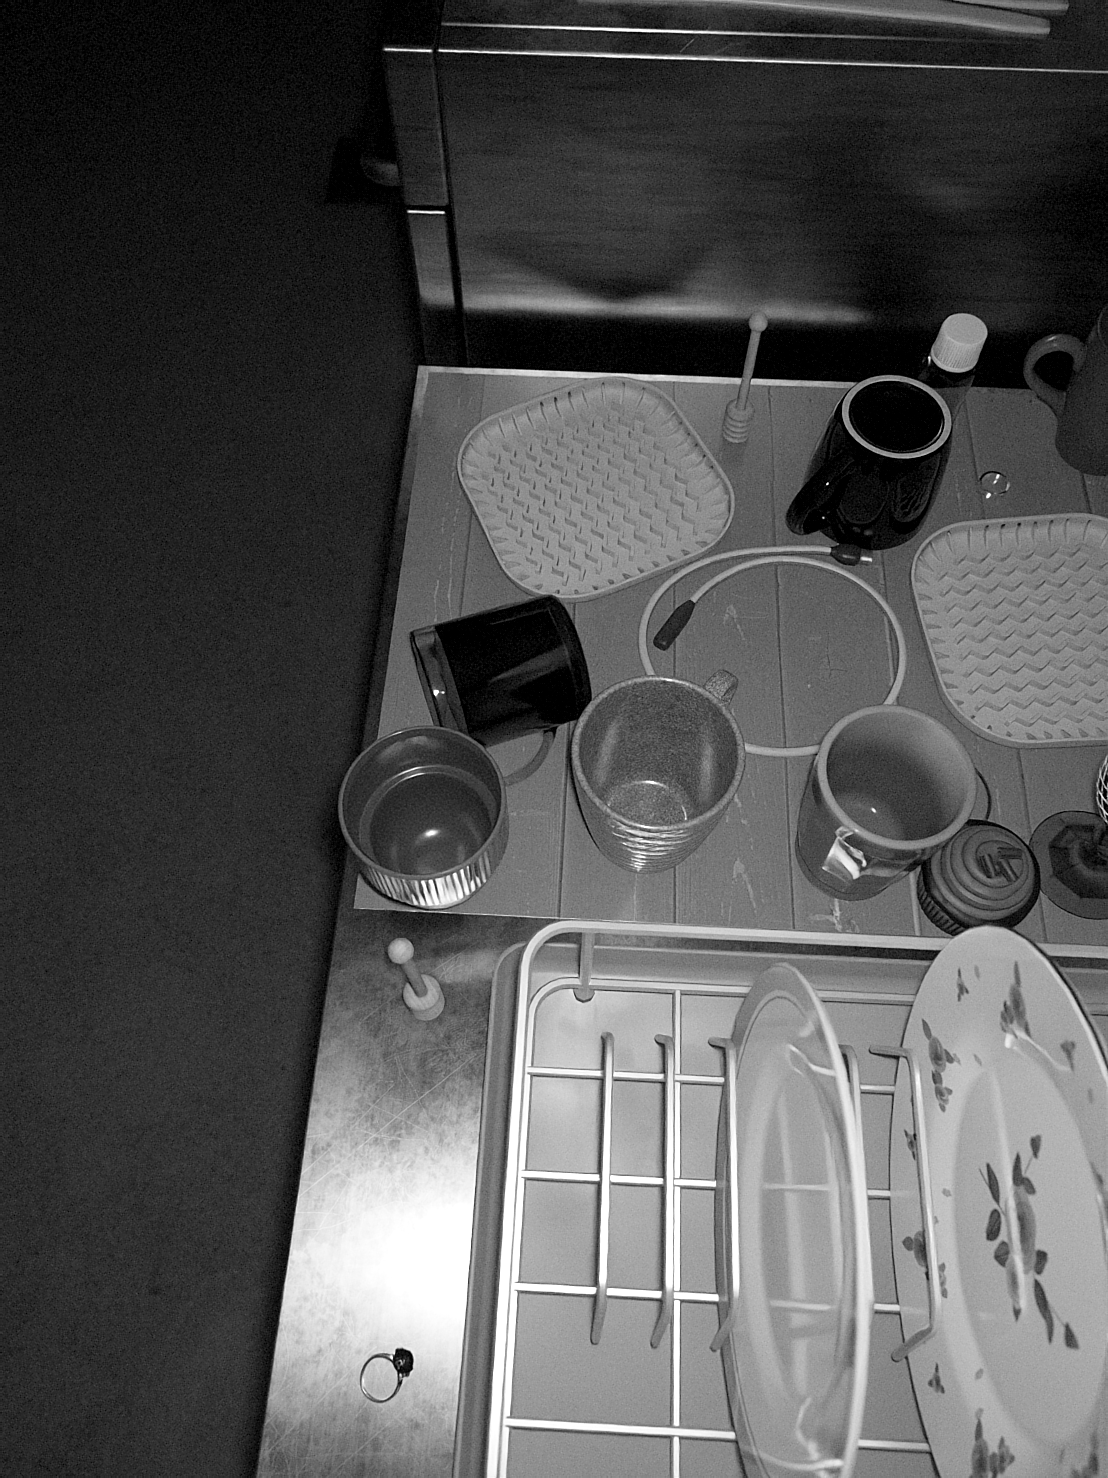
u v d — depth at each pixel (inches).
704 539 29.86
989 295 30.98
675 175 28.15
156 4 99.84
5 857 63.33
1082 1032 14.47
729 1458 20.47
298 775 65.66
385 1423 20.81
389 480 75.57
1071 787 26.65
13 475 75.73
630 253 30.33
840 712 27.56
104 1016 59.30
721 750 23.61
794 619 28.78
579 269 30.89
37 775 65.64
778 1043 18.73
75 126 92.22
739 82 25.91
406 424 77.80
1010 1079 17.67
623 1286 21.75
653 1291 20.69
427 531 30.03
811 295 31.29
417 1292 21.80
